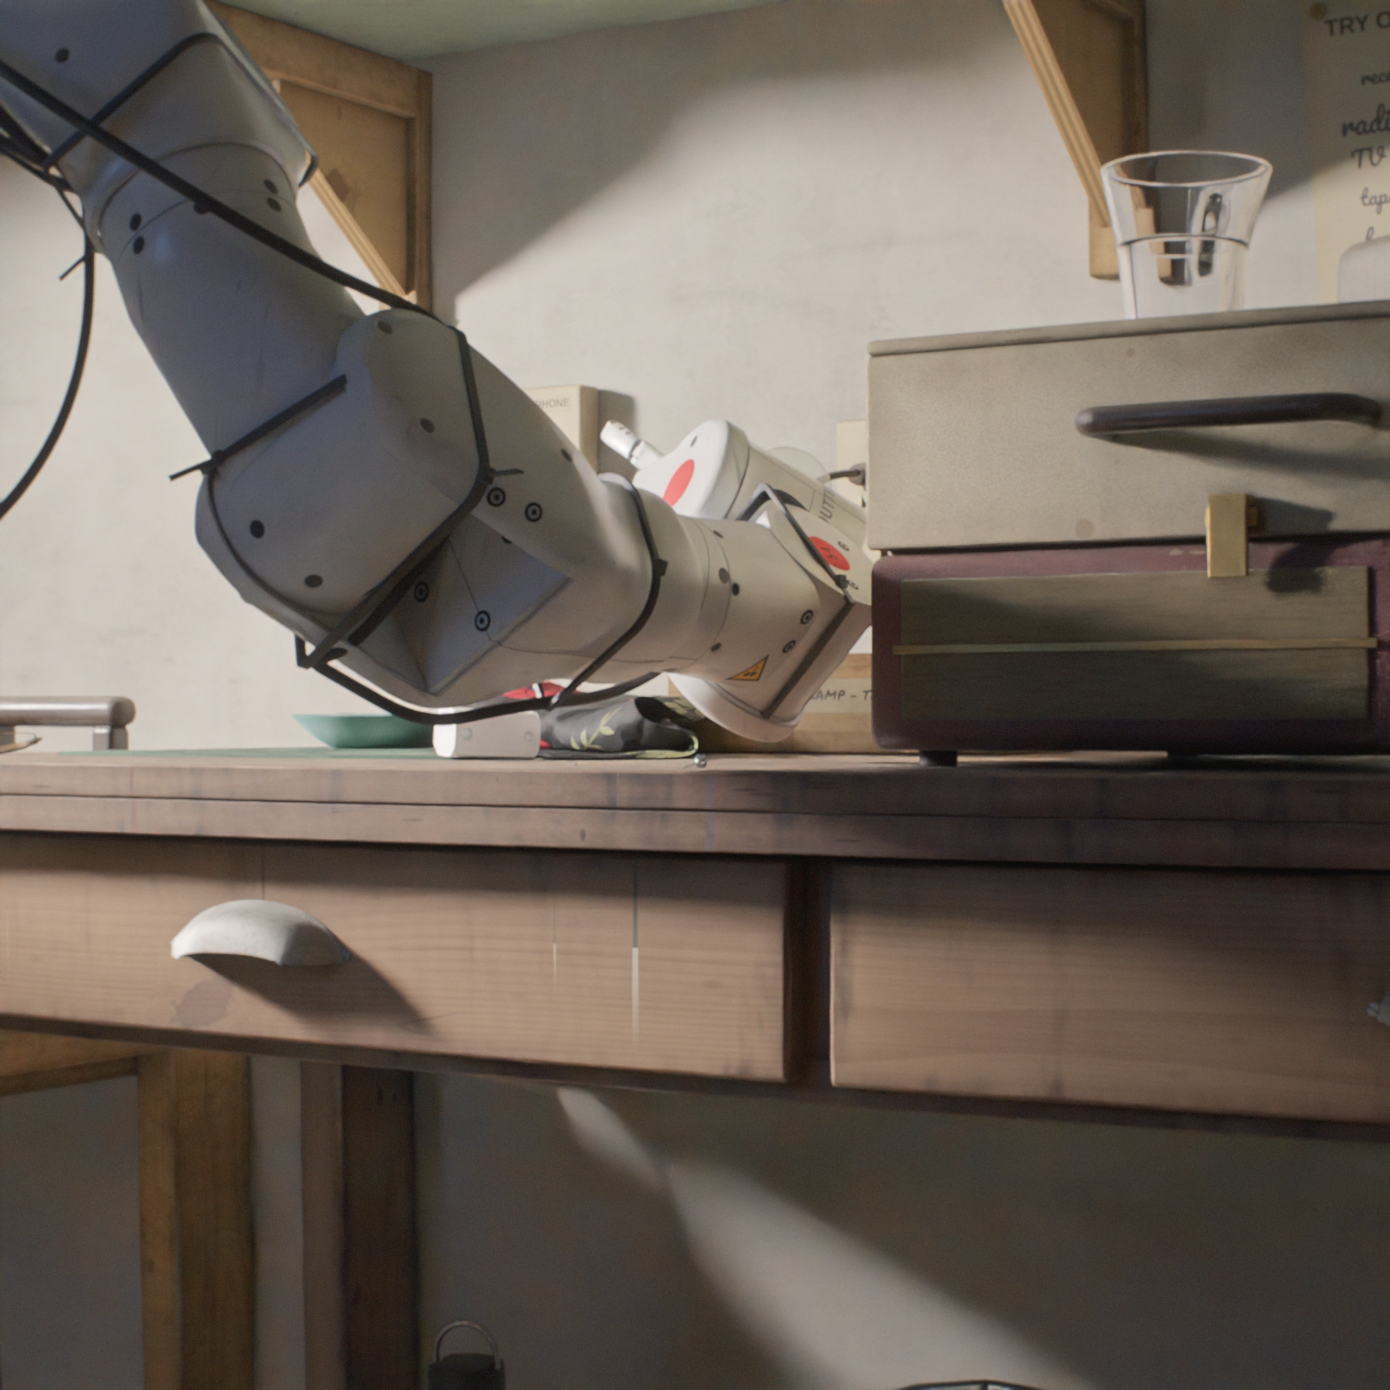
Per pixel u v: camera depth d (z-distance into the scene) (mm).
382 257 1902
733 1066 1187
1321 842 1027
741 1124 1809
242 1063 2009
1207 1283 1639
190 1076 1957
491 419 1105
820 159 1778
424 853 1273
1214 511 1114
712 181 1821
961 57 1725
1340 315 1093
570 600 1127
